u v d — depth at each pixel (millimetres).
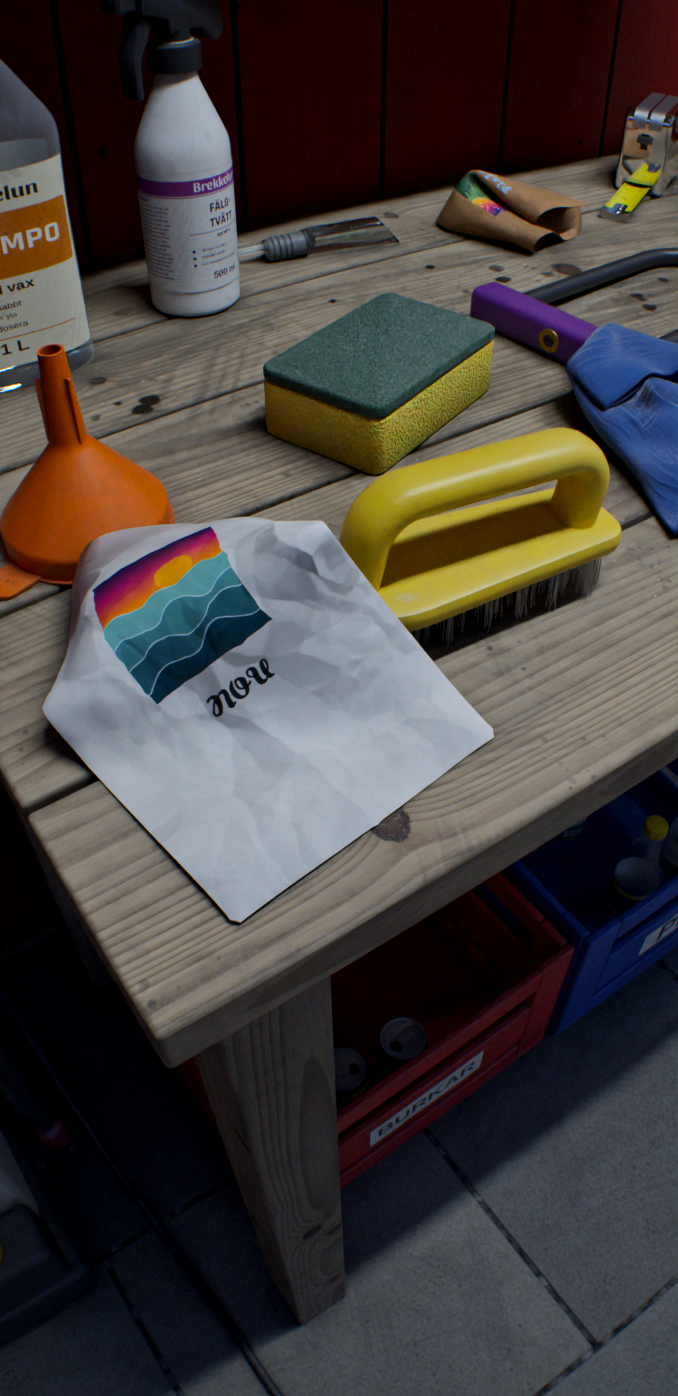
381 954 1320
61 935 1344
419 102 835
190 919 367
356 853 388
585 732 432
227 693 412
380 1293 1040
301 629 402
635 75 948
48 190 546
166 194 622
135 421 599
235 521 426
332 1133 608
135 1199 1065
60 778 410
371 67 786
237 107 753
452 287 733
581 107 939
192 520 529
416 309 607
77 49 644
